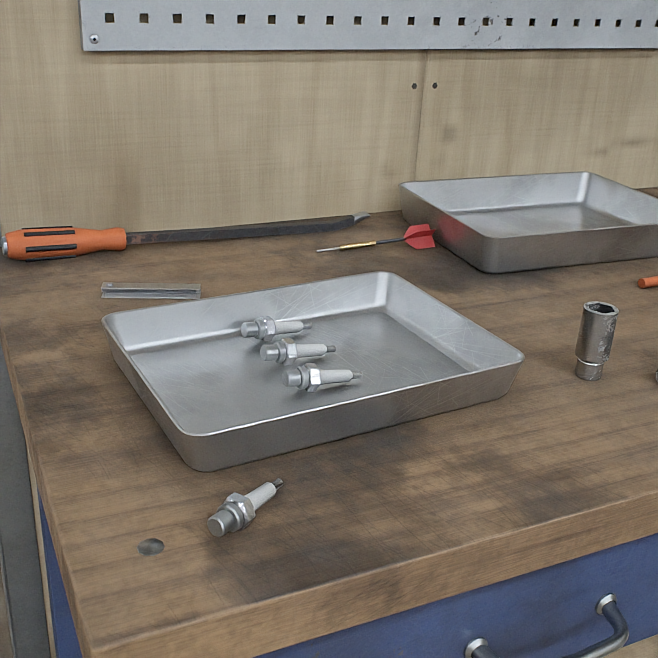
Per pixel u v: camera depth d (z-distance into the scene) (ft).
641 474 2.044
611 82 4.193
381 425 2.147
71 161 3.253
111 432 2.100
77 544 1.715
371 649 1.964
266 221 3.704
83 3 2.995
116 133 3.282
